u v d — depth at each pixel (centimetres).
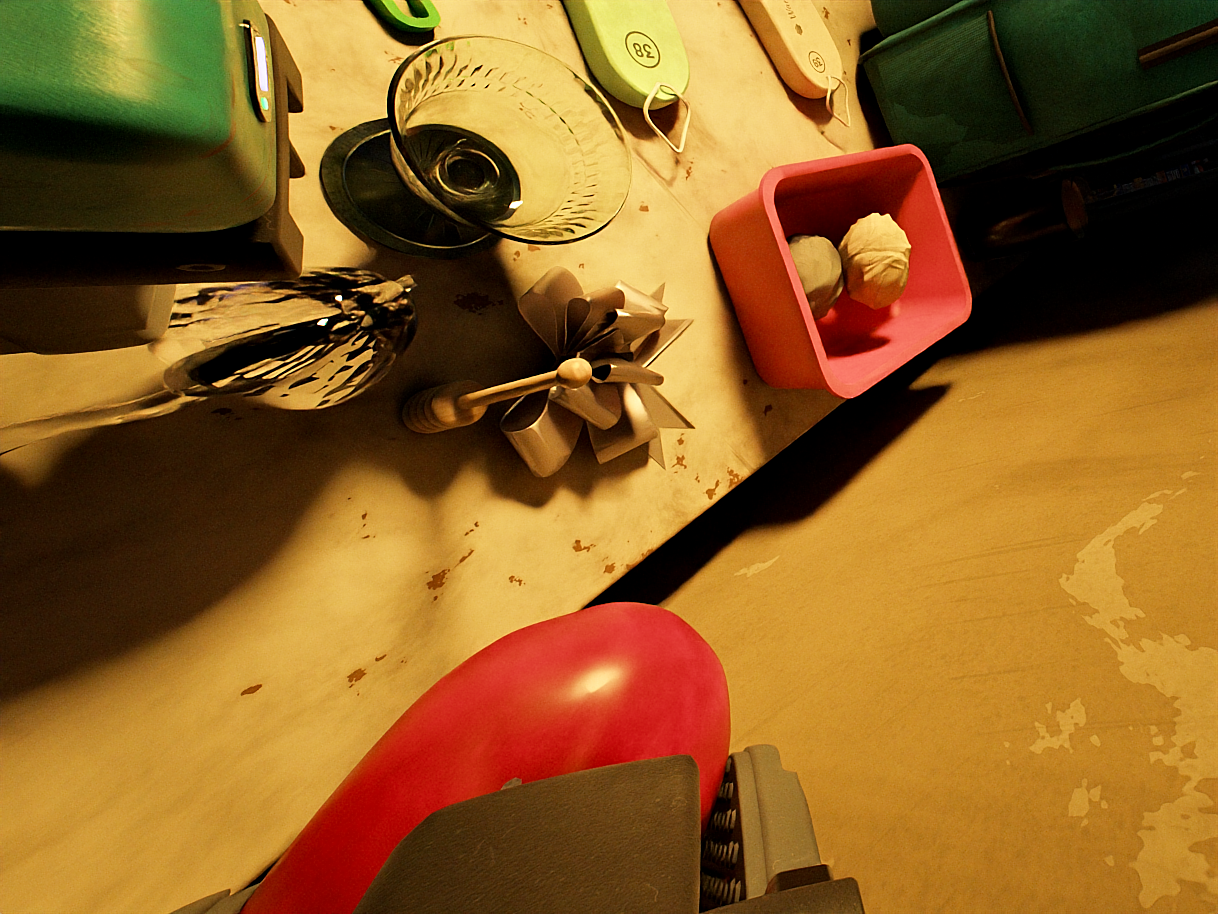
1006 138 62.8
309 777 31.6
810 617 38.6
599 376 38.4
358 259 34.4
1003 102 61.1
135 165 12.8
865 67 68.7
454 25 40.1
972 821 24.5
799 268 50.3
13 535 28.6
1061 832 23.2
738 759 16.9
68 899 29.2
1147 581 32.1
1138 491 39.2
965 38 61.2
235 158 13.5
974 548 39.3
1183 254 86.8
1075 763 25.0
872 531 45.2
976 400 61.5
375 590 32.9
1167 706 25.8
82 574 29.1
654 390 44.3
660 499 43.2
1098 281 88.0
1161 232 103.9
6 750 28.5
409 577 33.6
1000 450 50.1
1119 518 37.4
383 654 32.9
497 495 36.5
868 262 52.7
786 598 41.3
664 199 48.1
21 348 18.8
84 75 12.5
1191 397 48.2
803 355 47.4
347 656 32.2
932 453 53.7
